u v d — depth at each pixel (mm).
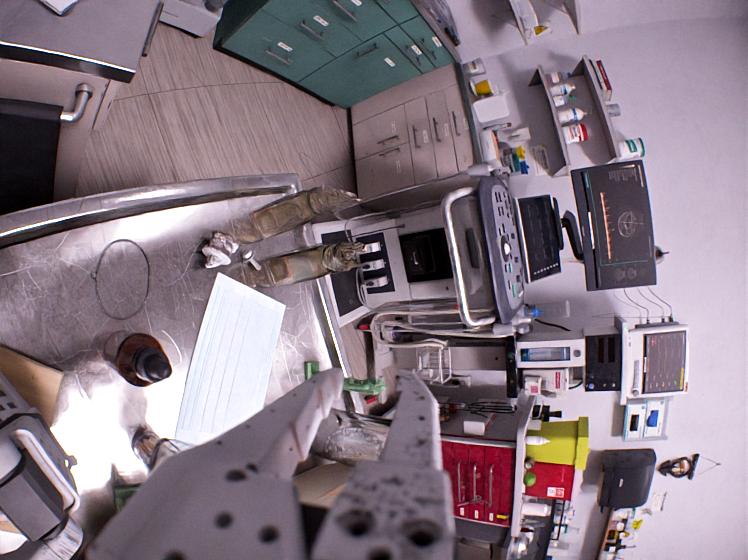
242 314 320
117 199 207
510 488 1359
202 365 274
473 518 1482
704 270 1187
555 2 1221
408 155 1718
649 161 1339
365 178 1892
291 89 1578
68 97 262
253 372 322
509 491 1362
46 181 359
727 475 978
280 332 365
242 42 1084
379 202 2007
